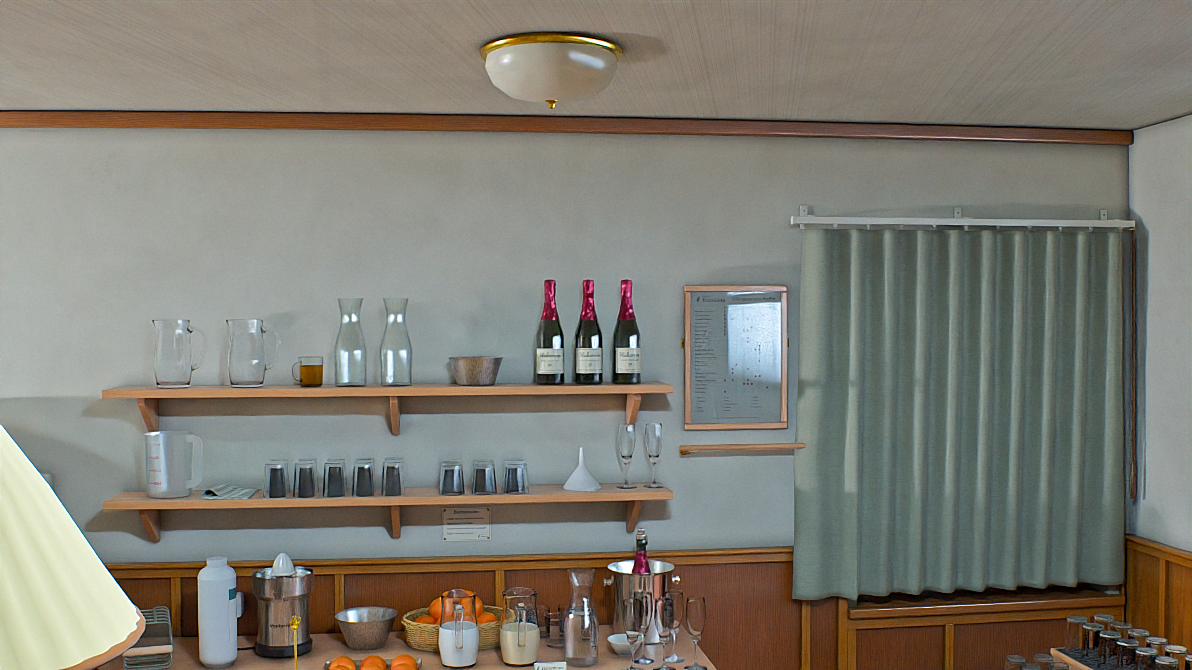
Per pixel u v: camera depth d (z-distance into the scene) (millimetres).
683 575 3649
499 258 3582
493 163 3580
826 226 3712
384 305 3421
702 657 3234
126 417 3444
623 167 3630
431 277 3557
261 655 3231
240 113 3451
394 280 3543
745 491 3680
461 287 3568
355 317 3528
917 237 3629
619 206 3629
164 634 3258
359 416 3530
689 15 2407
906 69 2918
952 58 2792
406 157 3547
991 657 3778
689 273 3656
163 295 3457
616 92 3217
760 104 3397
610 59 2626
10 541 741
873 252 3643
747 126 3643
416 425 3552
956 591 3910
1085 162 3823
